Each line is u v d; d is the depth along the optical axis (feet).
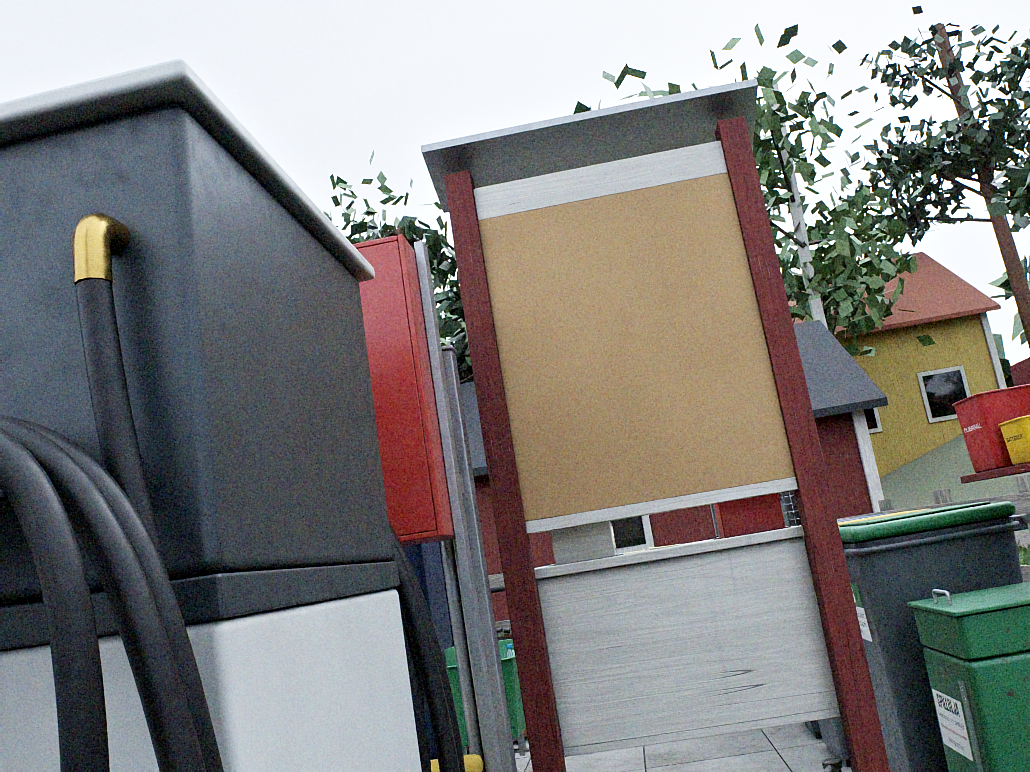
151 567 2.257
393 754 3.862
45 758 2.486
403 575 4.699
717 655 6.636
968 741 6.572
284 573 3.001
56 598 1.953
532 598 6.664
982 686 6.296
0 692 2.540
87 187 2.821
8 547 2.622
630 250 7.119
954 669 6.649
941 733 7.195
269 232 3.481
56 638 1.932
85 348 2.518
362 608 3.812
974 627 6.379
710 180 7.146
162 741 2.042
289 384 3.407
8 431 2.249
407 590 4.677
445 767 4.462
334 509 3.680
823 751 11.749
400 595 4.678
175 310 2.698
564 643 6.794
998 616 6.371
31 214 2.830
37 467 2.084
